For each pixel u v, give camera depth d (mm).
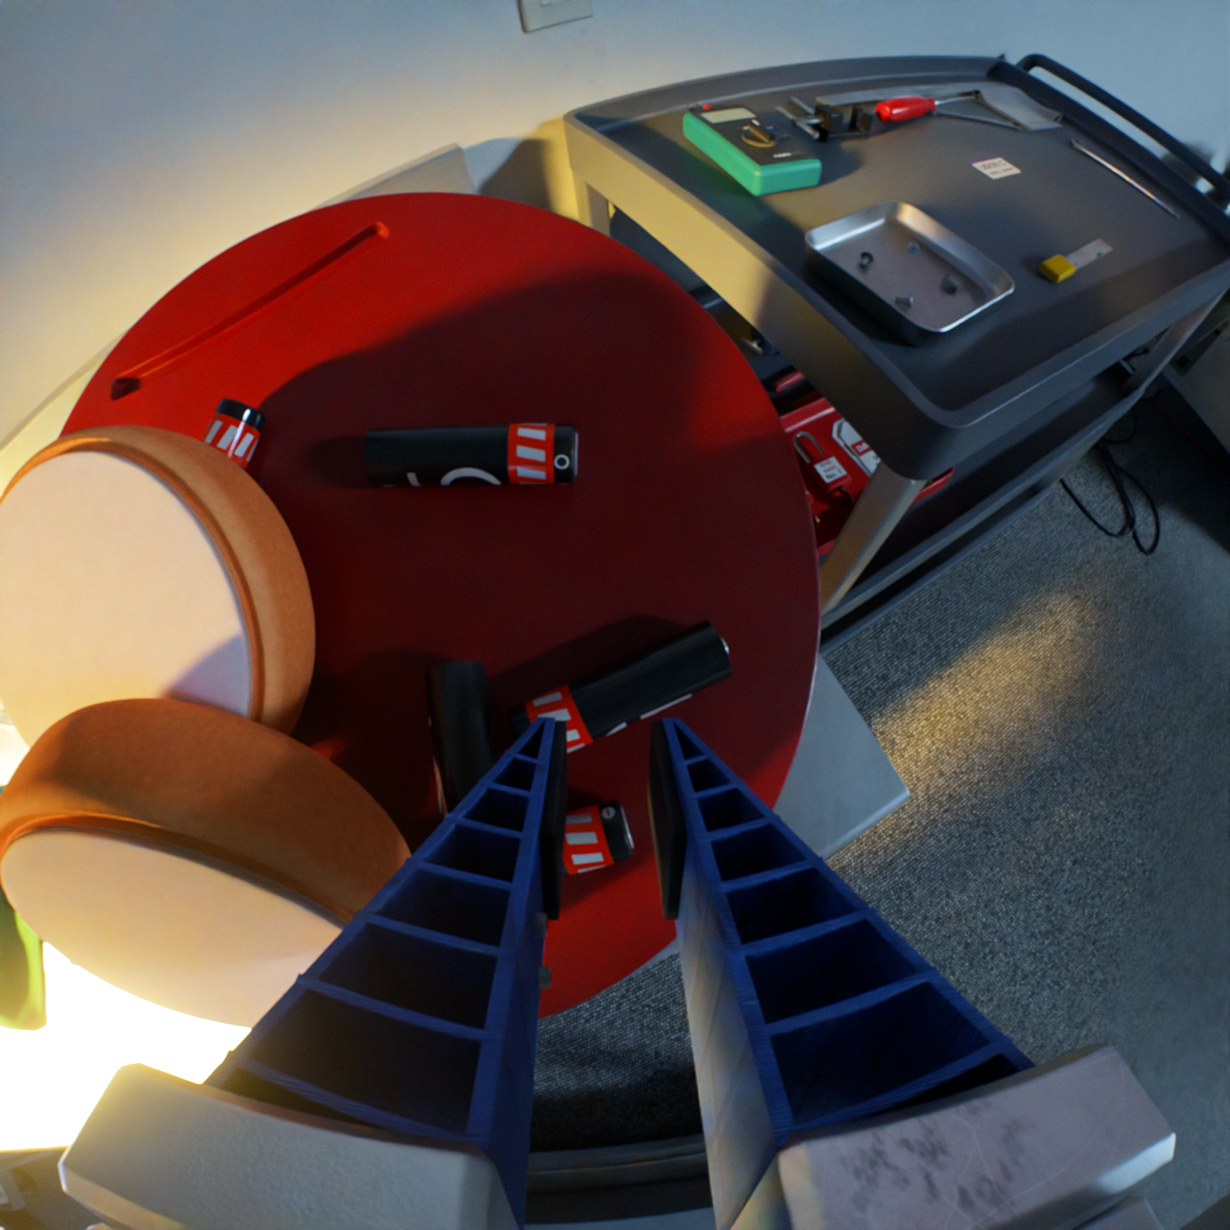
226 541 92
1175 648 1033
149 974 79
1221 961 749
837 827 305
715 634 123
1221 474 1180
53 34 160
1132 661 1039
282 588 102
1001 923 895
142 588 88
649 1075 868
